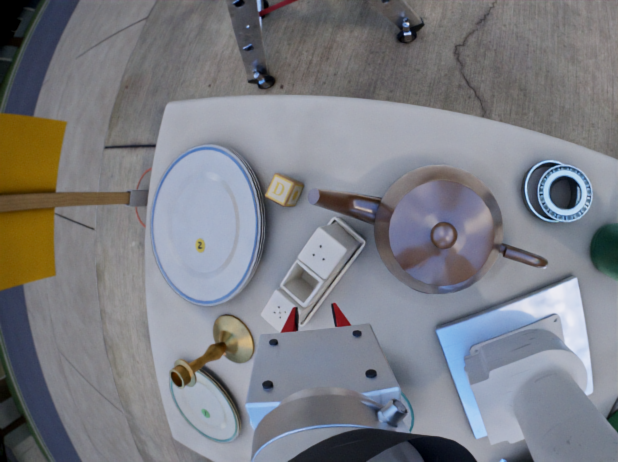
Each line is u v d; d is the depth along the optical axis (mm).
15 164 199
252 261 376
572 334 390
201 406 437
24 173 243
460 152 380
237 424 427
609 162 372
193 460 1379
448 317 407
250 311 418
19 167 218
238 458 464
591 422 205
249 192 368
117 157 1139
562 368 314
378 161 386
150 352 1274
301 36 1048
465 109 1072
